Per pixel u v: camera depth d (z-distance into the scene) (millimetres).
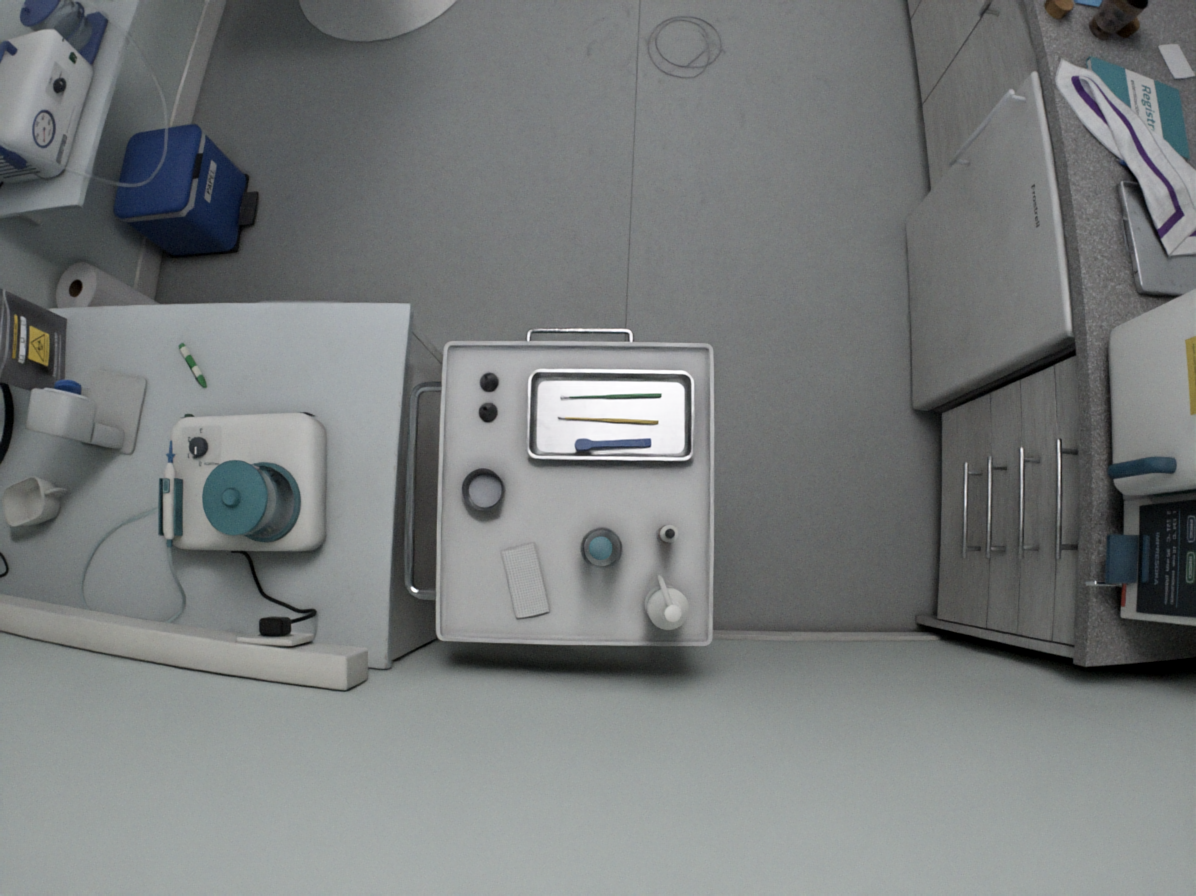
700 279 2120
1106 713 916
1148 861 419
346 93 2185
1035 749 767
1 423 1232
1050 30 1241
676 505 1230
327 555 1209
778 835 551
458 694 1059
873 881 453
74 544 1209
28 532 1210
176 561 1207
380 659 1192
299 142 2168
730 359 2097
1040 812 558
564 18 2210
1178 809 508
